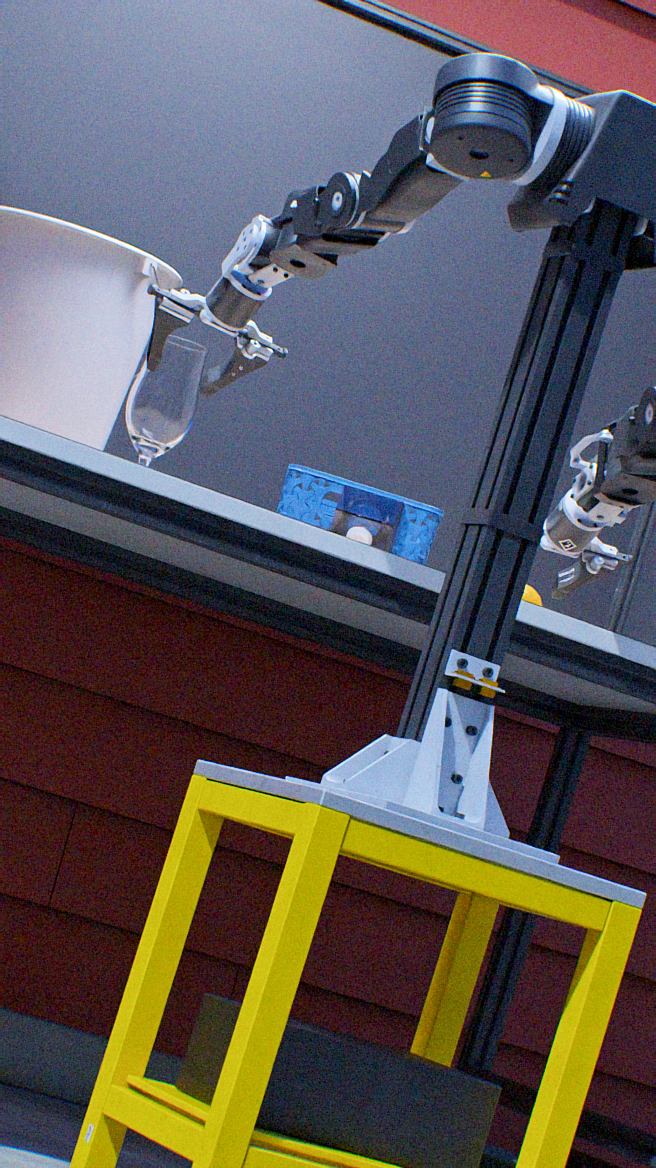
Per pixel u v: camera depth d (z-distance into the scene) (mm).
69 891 4600
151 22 4362
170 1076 4664
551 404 3304
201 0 4386
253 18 4413
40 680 4590
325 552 3601
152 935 3312
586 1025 3187
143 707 4629
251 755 4704
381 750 3305
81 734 4607
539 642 3714
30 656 4570
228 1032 3222
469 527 3317
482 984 4555
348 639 4445
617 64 4874
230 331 3693
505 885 3146
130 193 4358
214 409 4408
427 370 4516
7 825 4572
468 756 3277
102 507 3518
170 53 4373
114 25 4344
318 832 3062
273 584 4175
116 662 4618
